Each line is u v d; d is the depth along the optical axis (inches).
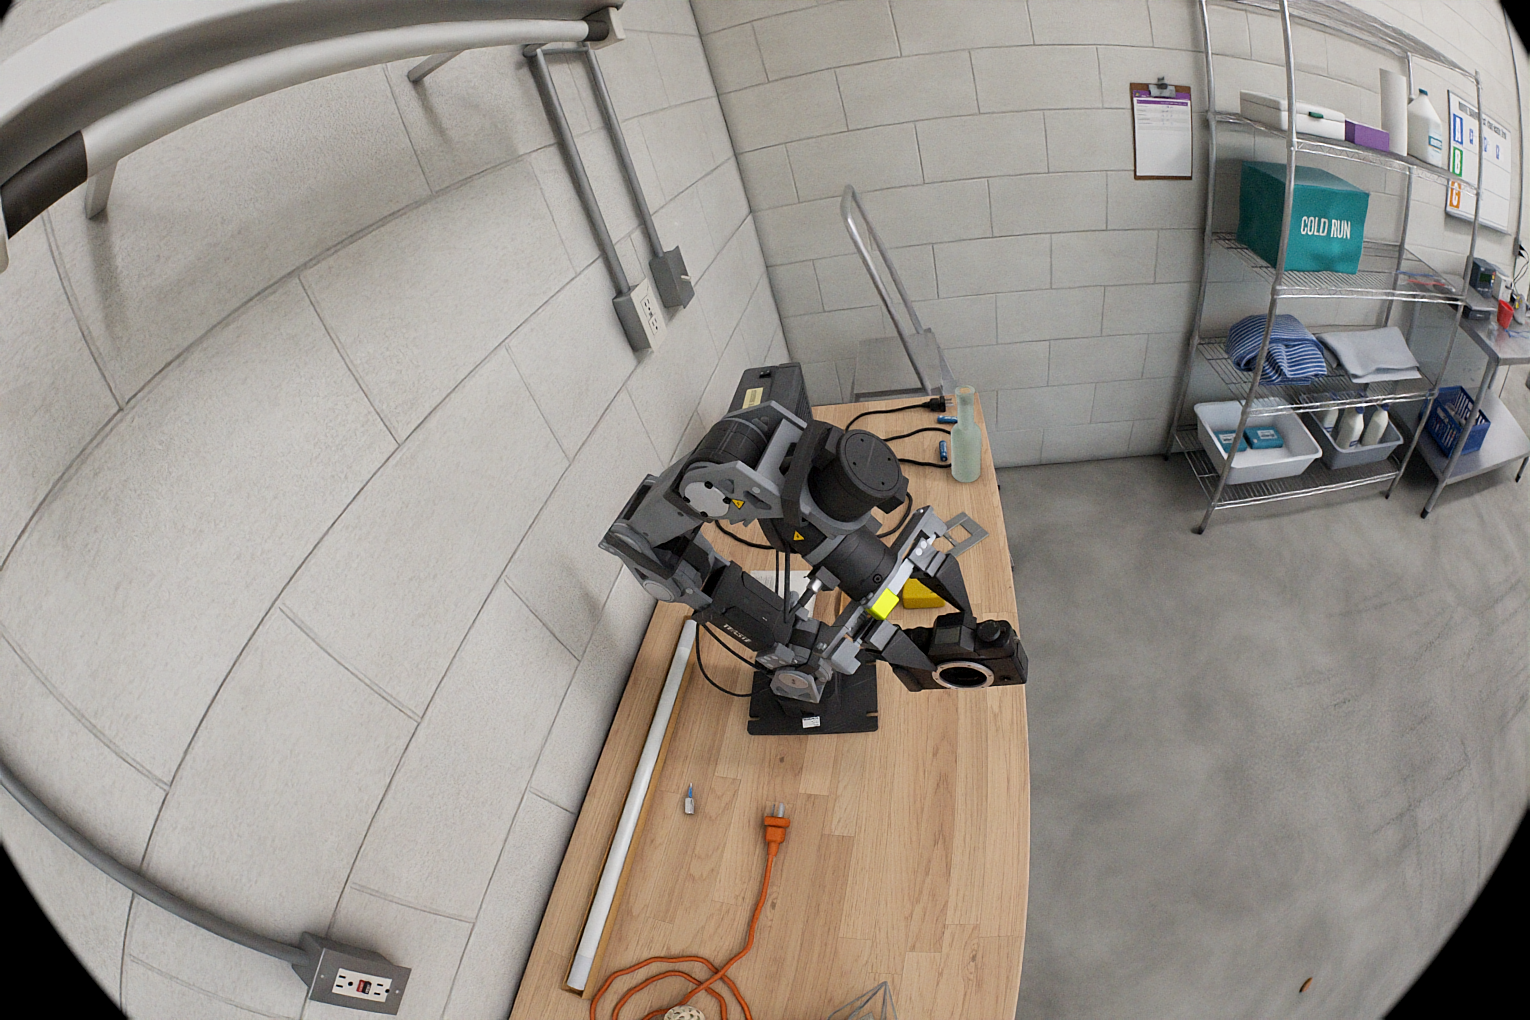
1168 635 51.04
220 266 10.30
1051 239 58.43
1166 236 53.14
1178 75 39.94
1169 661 48.44
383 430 17.07
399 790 14.45
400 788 14.52
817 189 61.74
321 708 12.48
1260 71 34.36
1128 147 48.03
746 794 23.19
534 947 16.97
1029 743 48.15
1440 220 27.83
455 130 20.10
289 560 12.63
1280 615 44.70
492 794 18.91
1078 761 44.22
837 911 17.25
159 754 6.04
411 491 18.16
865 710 25.15
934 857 18.22
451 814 16.39
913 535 17.19
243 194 10.70
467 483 21.14
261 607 11.27
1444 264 31.11
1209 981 16.53
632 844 21.25
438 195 19.56
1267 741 34.32
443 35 10.19
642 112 38.25
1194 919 23.72
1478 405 23.40
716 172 54.11
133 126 3.23
